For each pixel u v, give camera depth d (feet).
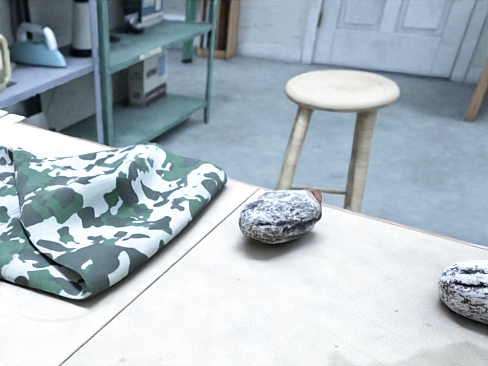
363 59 11.065
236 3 11.963
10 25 7.114
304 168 7.697
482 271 0.865
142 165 1.281
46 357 0.893
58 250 1.090
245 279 1.024
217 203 1.273
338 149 8.128
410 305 0.928
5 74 5.979
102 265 1.006
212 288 1.010
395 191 6.956
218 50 12.551
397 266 1.020
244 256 1.087
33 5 7.295
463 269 0.879
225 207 1.255
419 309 0.918
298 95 4.504
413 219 6.379
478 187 6.874
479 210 6.428
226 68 12.058
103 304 0.996
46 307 1.002
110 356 0.883
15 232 1.189
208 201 1.233
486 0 9.261
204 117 9.442
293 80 4.788
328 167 7.664
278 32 11.926
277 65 11.941
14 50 6.718
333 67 11.471
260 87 10.792
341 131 8.675
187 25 8.421
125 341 0.910
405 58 10.555
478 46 9.692
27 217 1.180
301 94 4.485
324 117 9.221
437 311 0.910
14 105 7.674
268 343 0.880
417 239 1.088
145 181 1.285
